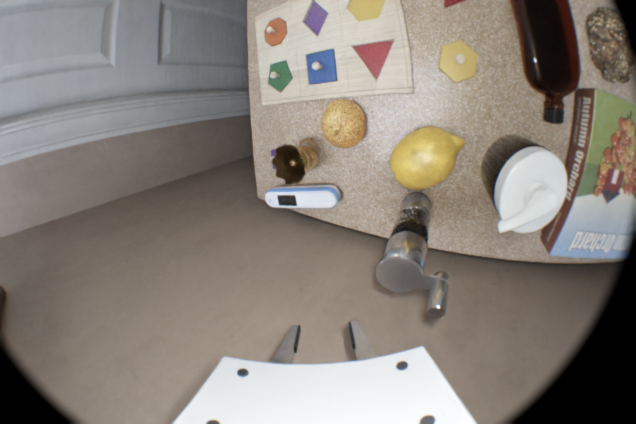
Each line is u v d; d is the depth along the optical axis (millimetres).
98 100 458
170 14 631
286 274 282
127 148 525
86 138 398
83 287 172
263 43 372
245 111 900
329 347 157
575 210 76
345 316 198
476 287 178
